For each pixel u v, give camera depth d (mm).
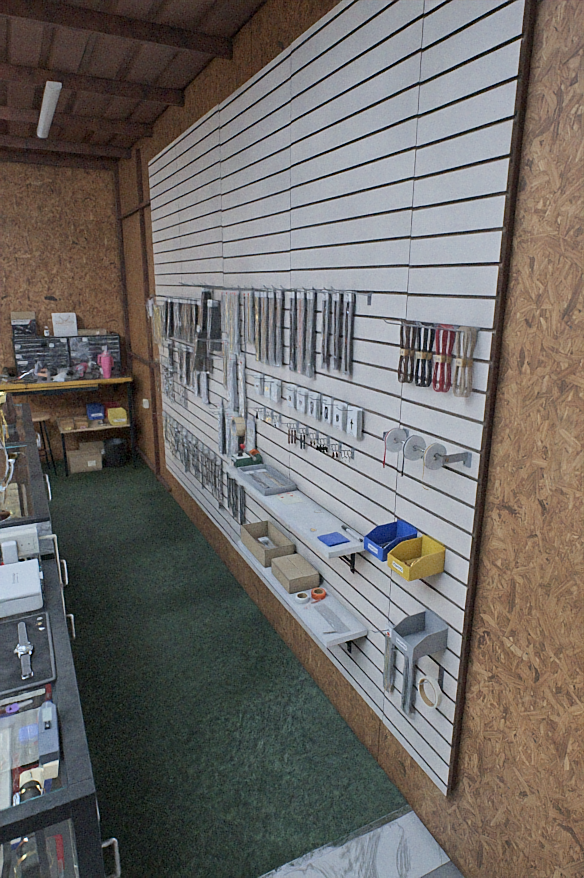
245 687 2639
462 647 1636
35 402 5732
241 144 2641
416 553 1737
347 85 1820
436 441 1625
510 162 1288
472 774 1713
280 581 2401
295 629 2827
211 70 2984
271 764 2227
